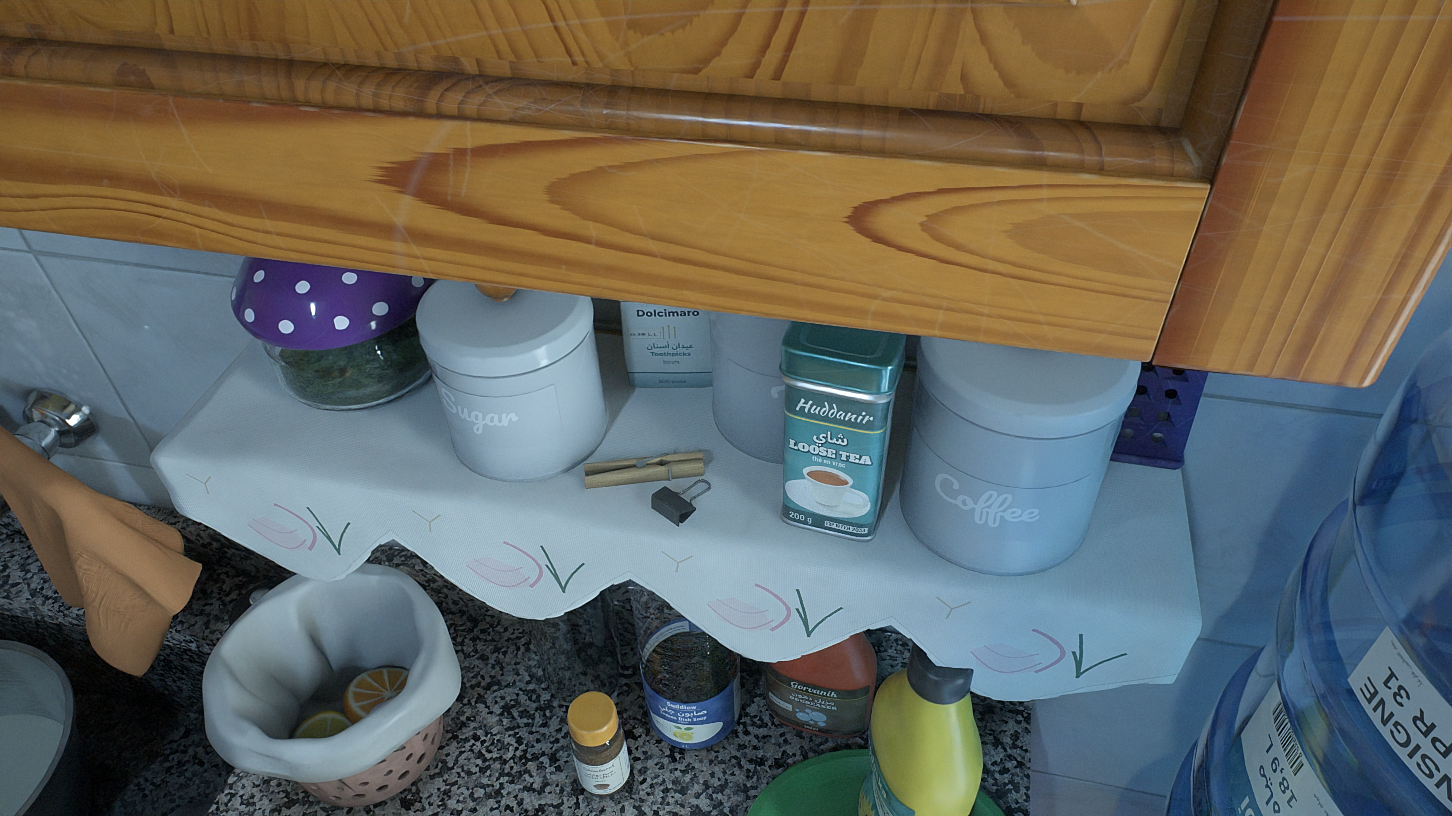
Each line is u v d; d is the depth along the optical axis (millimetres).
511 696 910
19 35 306
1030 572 542
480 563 628
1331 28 214
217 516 661
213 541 997
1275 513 694
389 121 284
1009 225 262
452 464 619
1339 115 225
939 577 545
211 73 292
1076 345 283
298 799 845
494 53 273
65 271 807
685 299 303
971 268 273
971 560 542
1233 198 244
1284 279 255
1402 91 219
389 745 759
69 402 919
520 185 288
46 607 1002
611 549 587
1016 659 576
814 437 521
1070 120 250
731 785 843
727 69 261
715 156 268
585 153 276
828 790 834
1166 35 231
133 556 772
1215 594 761
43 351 885
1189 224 251
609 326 716
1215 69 229
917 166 257
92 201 331
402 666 902
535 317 557
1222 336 270
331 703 901
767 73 260
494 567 629
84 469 1002
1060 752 953
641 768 856
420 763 845
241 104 291
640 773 853
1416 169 229
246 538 672
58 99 305
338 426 647
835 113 259
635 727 884
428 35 273
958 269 274
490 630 963
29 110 311
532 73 275
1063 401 466
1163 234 254
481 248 308
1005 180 254
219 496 646
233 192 315
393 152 291
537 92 274
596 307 706
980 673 590
